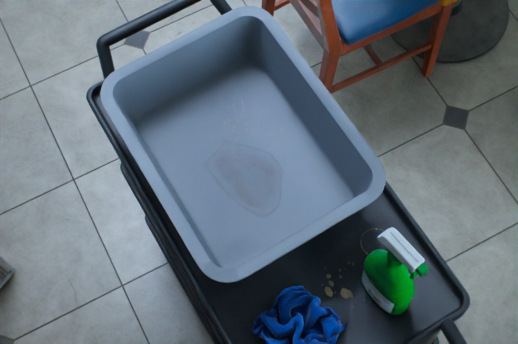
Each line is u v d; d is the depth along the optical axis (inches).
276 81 66.38
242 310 58.78
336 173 63.06
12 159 103.06
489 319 92.02
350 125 59.29
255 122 65.30
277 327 56.41
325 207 61.88
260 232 61.18
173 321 93.21
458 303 58.41
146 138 65.02
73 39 110.74
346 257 60.25
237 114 65.68
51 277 96.03
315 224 56.03
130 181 77.96
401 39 107.94
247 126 65.17
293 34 109.83
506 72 106.06
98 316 93.78
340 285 59.33
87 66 108.76
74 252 97.30
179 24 111.21
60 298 94.87
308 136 64.58
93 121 105.05
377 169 57.68
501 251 95.47
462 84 105.51
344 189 62.47
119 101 62.47
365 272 56.33
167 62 63.19
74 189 100.92
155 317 93.49
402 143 102.09
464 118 103.29
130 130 59.76
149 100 65.37
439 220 97.43
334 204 61.96
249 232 61.21
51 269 96.47
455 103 104.32
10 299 95.04
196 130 65.17
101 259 96.79
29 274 96.29
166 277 95.53
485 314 92.29
